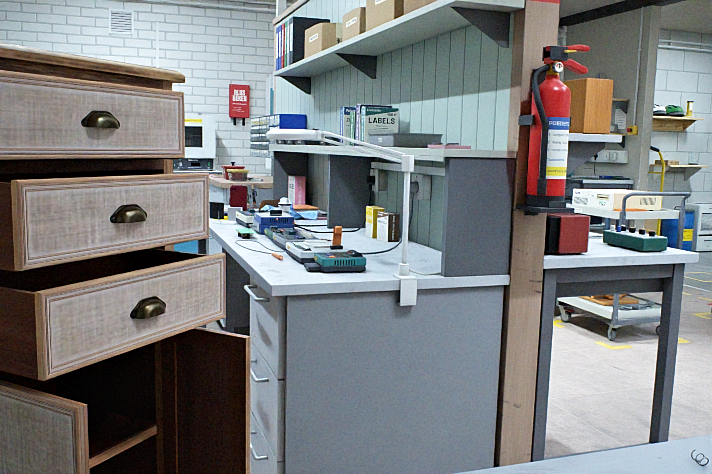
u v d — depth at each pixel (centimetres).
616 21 631.7
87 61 130.1
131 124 135.8
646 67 597.1
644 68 599.4
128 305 123.9
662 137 766.3
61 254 114.6
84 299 114.5
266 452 183.2
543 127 167.9
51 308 108.5
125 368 168.3
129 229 128.7
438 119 222.1
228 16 597.0
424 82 231.6
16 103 112.1
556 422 276.6
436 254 214.5
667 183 777.5
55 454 109.3
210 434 154.1
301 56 326.6
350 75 305.0
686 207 781.3
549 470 49.5
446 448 184.6
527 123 172.2
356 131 247.7
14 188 106.1
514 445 190.5
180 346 155.2
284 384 169.0
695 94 773.3
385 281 170.9
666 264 203.0
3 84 109.6
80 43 561.9
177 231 141.1
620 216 384.1
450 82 213.5
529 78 176.2
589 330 421.1
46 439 110.0
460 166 173.8
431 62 226.1
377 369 174.6
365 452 176.8
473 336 182.5
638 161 609.2
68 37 558.3
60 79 119.2
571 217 190.8
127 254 159.4
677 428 272.9
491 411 187.7
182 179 140.8
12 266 109.2
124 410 170.1
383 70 267.0
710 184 798.3
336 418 172.8
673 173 778.3
